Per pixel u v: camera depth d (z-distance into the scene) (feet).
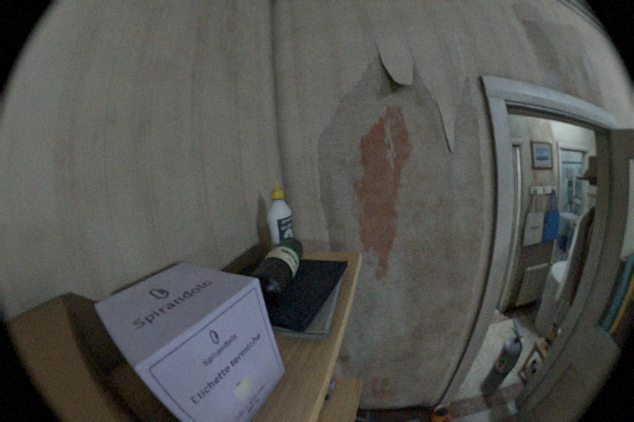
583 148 3.604
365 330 2.274
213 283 0.481
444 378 2.109
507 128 1.434
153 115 0.742
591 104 0.751
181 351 0.262
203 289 0.448
